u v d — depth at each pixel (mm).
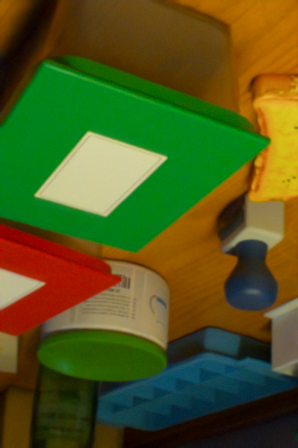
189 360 785
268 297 551
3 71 476
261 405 896
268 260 666
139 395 913
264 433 904
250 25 430
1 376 974
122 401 947
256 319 775
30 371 951
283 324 743
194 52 451
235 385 886
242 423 916
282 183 530
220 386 874
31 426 766
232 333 802
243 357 795
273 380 850
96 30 441
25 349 887
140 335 660
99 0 421
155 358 676
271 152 501
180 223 621
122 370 708
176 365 800
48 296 570
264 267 560
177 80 473
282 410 866
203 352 779
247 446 922
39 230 645
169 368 808
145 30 438
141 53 455
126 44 449
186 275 700
